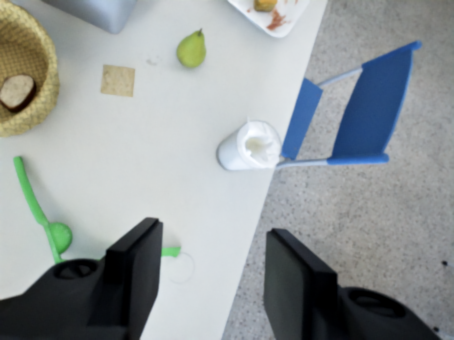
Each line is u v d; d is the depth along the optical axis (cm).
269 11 57.7
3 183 39.5
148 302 7.7
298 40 59.6
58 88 42.5
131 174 44.5
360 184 134.9
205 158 48.5
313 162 72.4
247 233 47.9
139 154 45.5
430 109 159.0
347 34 152.9
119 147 44.9
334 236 125.2
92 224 41.5
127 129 45.8
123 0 40.0
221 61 53.3
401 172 143.6
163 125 47.6
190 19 53.3
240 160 38.4
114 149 44.6
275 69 56.4
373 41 157.4
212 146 49.3
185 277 43.6
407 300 129.0
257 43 56.5
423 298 131.7
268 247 8.7
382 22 162.6
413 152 148.7
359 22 157.4
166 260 43.4
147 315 7.7
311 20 61.8
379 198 136.4
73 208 41.3
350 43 152.1
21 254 38.4
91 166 43.1
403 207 139.3
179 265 43.8
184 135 48.3
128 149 45.2
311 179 127.9
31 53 43.4
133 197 43.9
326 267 5.6
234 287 45.4
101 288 5.3
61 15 46.6
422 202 143.4
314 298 5.3
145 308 7.4
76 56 45.9
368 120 63.8
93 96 45.4
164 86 49.1
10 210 39.0
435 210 144.7
